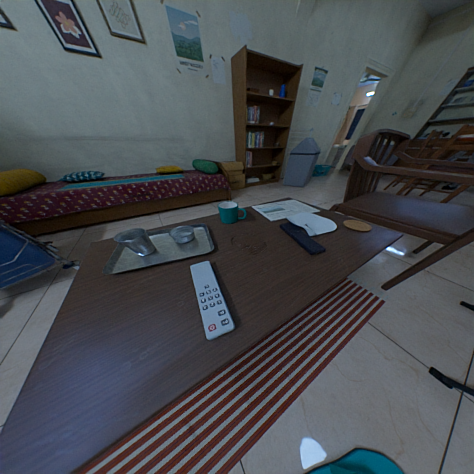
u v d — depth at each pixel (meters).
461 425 0.343
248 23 1.321
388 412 0.361
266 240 0.448
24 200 0.913
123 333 0.229
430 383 0.404
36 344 0.498
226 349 0.209
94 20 0.977
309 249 0.379
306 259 0.371
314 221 0.526
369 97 4.674
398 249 0.914
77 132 1.269
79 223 1.160
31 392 0.175
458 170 1.286
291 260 0.369
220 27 1.258
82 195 1.035
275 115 2.005
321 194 1.944
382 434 0.334
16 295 0.667
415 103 2.625
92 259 0.384
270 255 0.387
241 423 0.348
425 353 0.461
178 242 0.436
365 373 0.423
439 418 0.352
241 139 1.837
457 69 2.194
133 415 0.159
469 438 0.328
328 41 1.724
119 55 1.113
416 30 2.184
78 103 1.170
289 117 1.904
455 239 0.441
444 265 0.790
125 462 0.307
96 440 0.146
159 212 1.491
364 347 0.477
